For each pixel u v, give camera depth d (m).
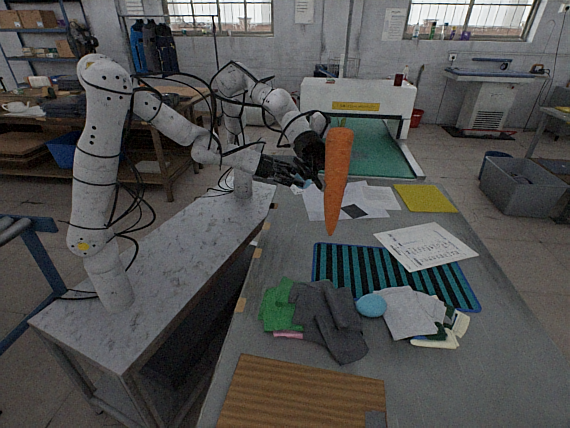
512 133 4.270
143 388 0.850
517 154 3.828
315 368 0.638
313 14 4.388
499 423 0.551
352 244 1.012
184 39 4.798
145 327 0.878
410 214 1.180
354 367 0.643
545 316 1.645
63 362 0.993
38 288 1.789
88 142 0.638
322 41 4.470
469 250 0.984
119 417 1.077
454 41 4.356
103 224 0.758
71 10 4.767
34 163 2.818
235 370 0.632
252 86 0.910
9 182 3.008
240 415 0.558
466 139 4.333
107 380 1.180
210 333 1.310
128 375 0.791
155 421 0.952
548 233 2.328
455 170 3.365
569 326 1.589
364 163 1.599
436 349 0.681
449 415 0.563
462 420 0.556
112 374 0.790
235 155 0.882
